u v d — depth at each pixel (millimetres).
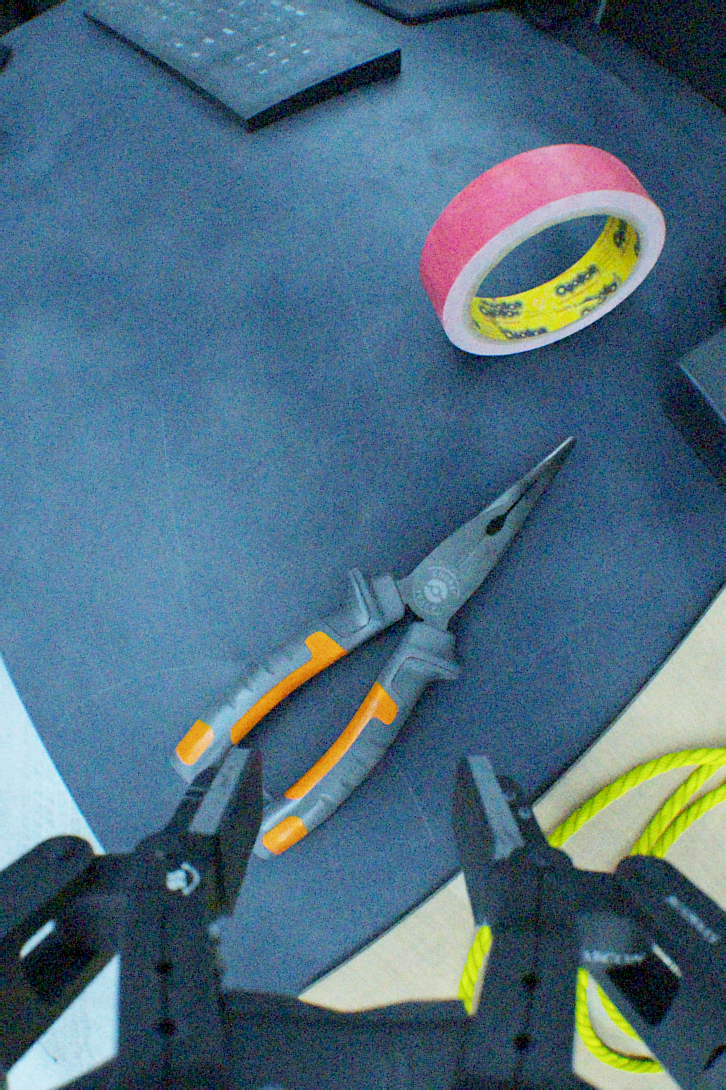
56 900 61
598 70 318
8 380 259
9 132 319
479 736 219
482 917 86
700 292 265
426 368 254
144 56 332
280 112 294
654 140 297
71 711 222
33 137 313
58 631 230
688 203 282
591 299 230
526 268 267
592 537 236
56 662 227
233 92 291
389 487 242
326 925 202
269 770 217
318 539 237
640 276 210
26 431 252
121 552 237
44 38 365
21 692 224
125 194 288
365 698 211
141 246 276
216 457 246
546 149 153
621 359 255
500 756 217
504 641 227
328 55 291
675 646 225
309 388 252
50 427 252
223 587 233
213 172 288
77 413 253
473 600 231
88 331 264
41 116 320
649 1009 58
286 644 209
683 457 243
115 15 341
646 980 65
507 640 227
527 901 68
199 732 198
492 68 314
